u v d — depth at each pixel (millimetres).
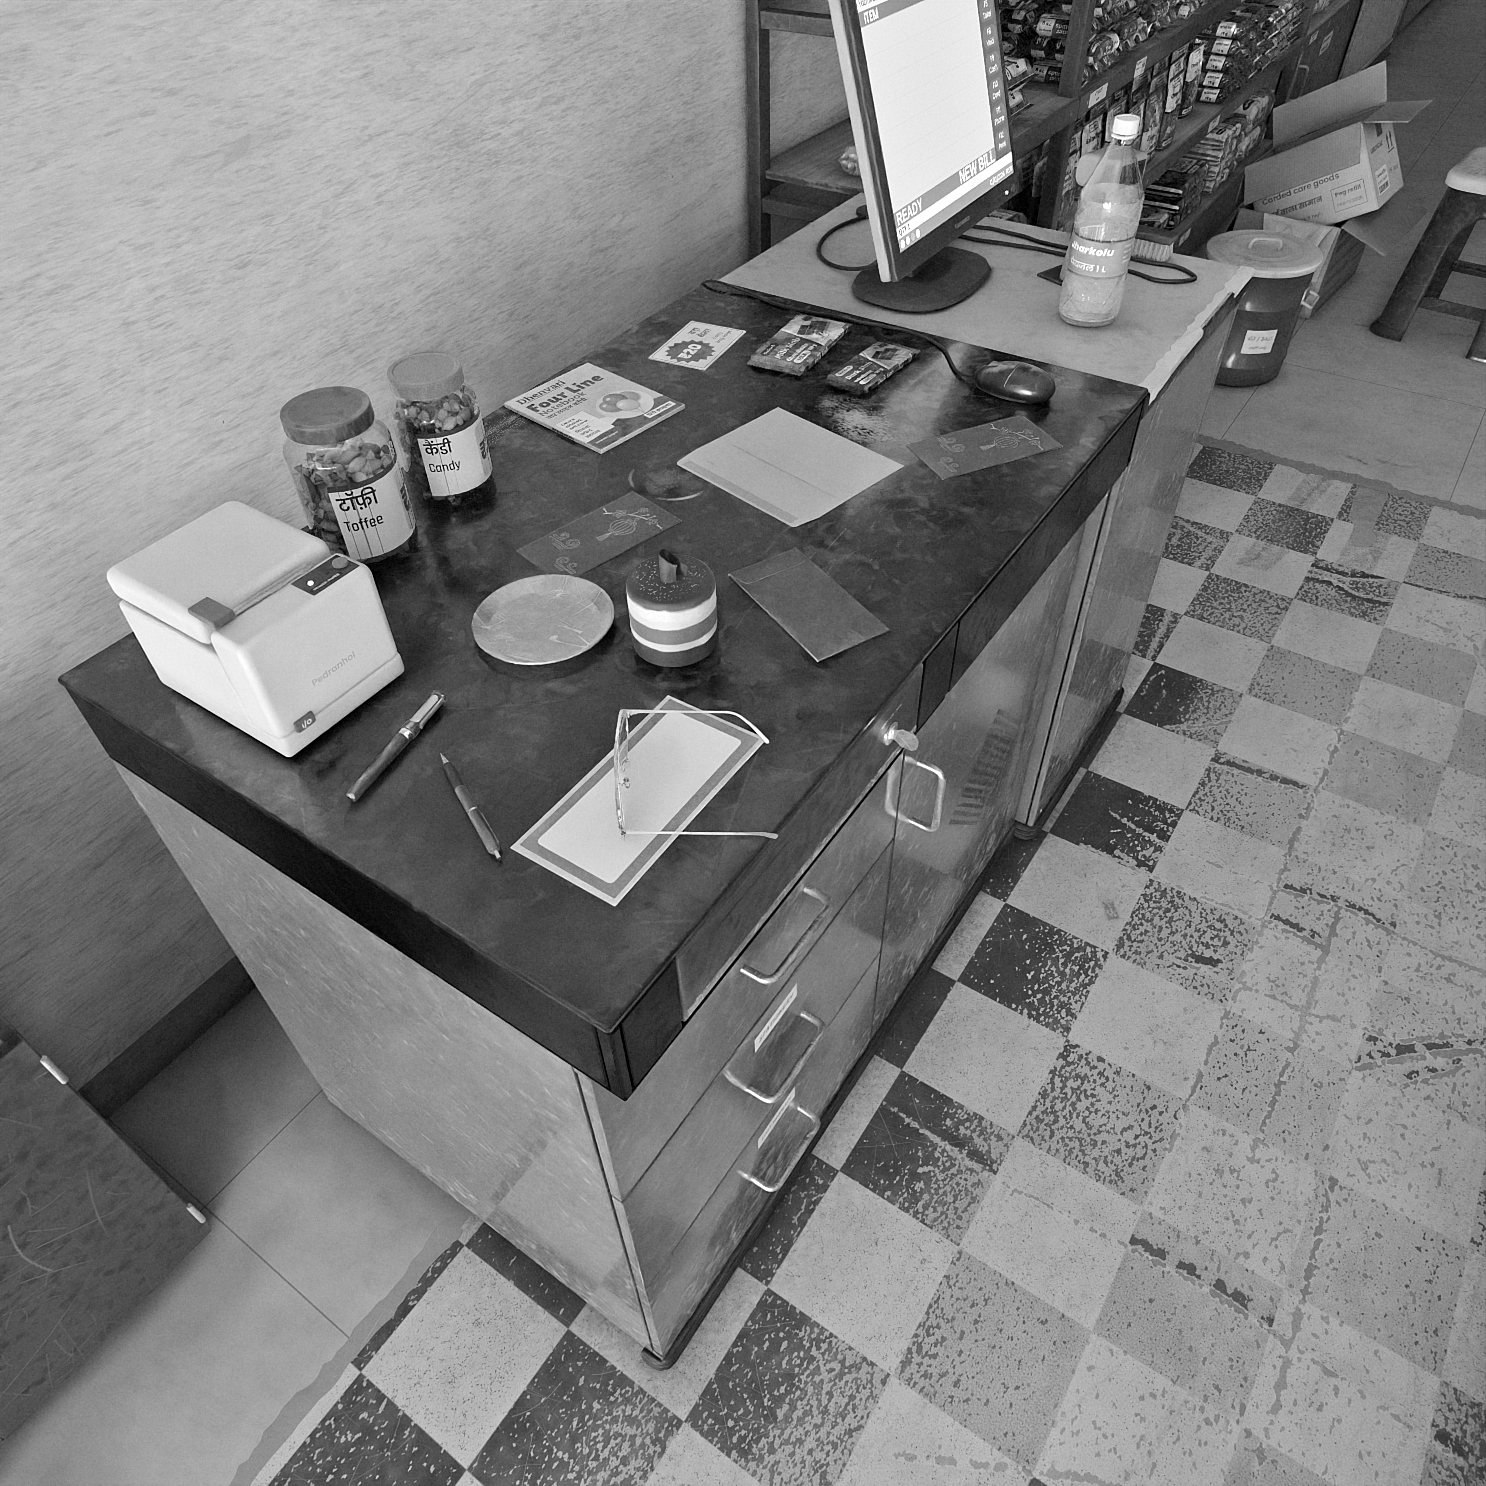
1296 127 3643
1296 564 2664
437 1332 1492
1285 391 3275
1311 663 2405
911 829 1426
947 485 1255
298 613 910
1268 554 2696
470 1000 924
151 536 1406
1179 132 3325
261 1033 1830
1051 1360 1443
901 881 1492
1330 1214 1565
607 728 986
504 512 1244
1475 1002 1799
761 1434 1394
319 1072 1593
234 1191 1640
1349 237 3551
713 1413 1412
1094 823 2099
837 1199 1603
